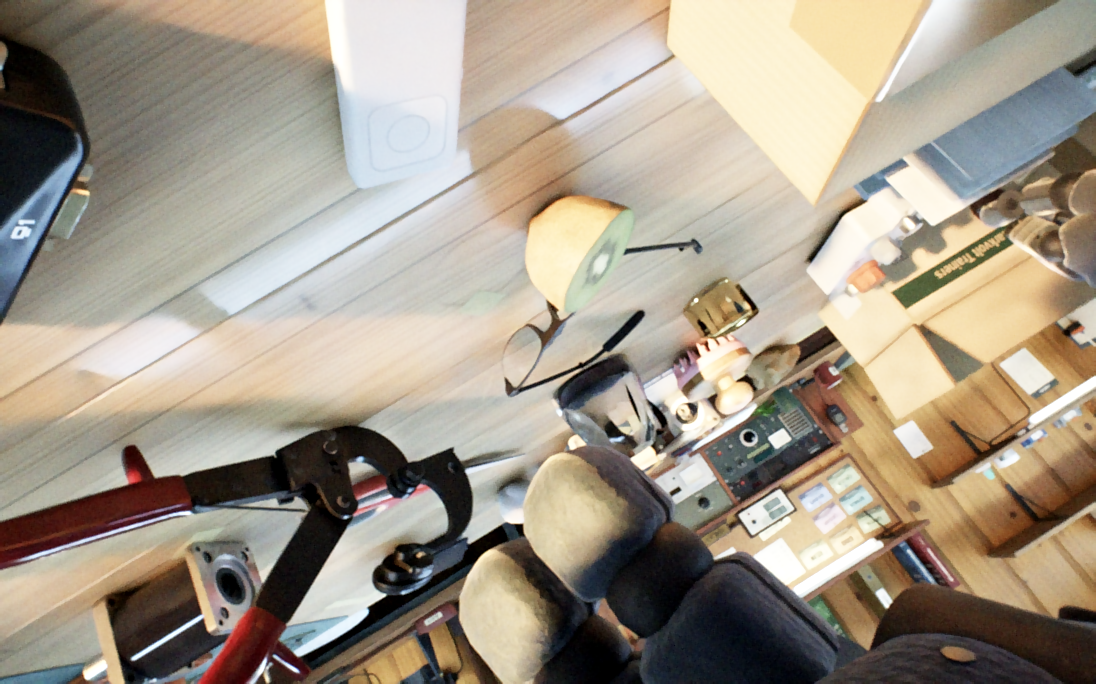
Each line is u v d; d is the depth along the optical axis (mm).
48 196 131
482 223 263
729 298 476
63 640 406
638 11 209
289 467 300
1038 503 2756
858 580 2659
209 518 366
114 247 180
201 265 202
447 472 378
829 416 2783
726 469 2721
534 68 206
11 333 186
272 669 2400
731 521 2936
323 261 233
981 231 657
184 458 296
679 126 279
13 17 124
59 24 129
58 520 225
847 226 497
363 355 302
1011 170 369
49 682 452
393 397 359
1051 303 597
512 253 295
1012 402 2910
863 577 2584
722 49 199
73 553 317
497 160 235
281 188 193
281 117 173
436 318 309
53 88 124
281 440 331
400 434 411
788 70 176
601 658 80
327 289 246
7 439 223
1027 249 372
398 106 177
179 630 364
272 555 481
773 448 2718
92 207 166
